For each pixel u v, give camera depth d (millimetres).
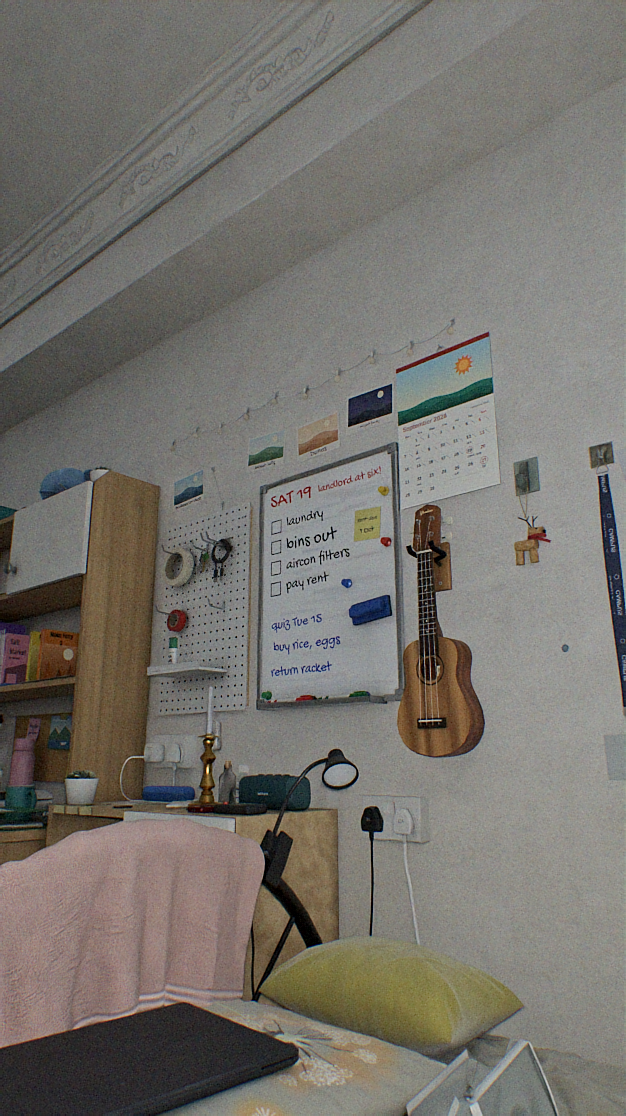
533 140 1679
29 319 2658
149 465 2441
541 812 1367
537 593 1457
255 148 1935
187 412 2358
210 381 2310
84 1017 1069
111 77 1959
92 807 1745
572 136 1612
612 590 1342
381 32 1672
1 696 2470
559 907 1313
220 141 2020
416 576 1654
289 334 2105
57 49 1881
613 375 1442
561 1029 1271
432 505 1594
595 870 1285
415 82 1588
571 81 1568
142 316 2395
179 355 2452
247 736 1901
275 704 1774
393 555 1696
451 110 1638
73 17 1800
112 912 1090
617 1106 922
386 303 1880
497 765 1441
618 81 1564
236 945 1270
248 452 2119
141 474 2461
